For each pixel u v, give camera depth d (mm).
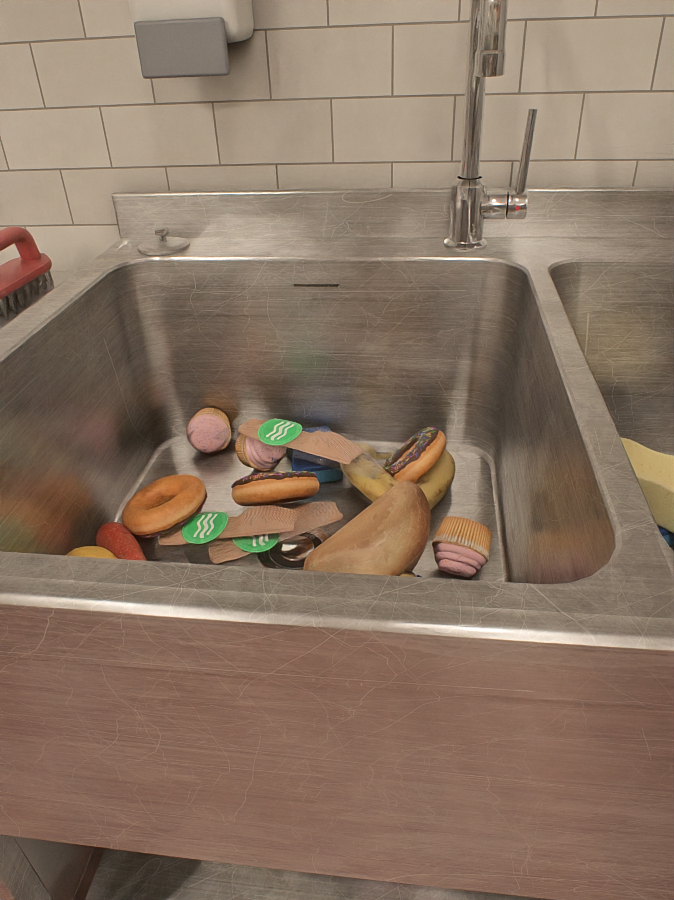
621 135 802
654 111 784
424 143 835
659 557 359
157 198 887
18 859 647
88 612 347
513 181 847
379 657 338
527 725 364
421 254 814
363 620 329
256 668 355
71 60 830
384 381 893
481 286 811
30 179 921
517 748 377
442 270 807
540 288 703
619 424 882
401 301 833
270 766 418
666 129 792
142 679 384
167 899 857
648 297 792
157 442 951
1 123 883
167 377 926
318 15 772
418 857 460
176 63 718
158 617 342
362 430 936
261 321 870
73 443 733
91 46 819
